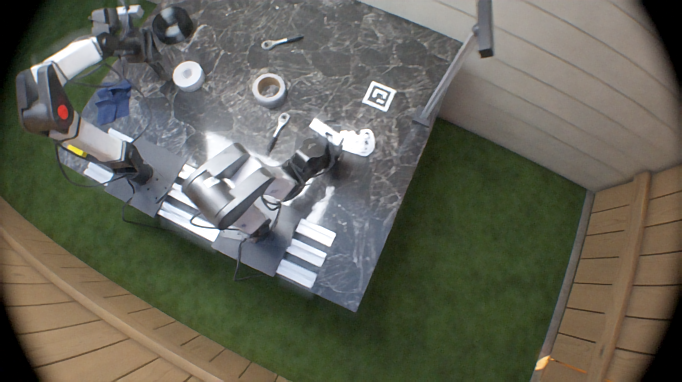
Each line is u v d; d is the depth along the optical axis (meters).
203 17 1.077
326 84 1.026
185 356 1.126
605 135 1.304
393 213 0.936
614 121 1.208
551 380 1.415
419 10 1.195
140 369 0.950
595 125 1.286
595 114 1.233
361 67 1.045
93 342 0.939
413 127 1.001
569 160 1.606
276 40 1.060
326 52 1.054
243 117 0.991
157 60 0.892
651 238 1.203
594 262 1.512
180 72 0.980
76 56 0.582
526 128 1.555
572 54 1.036
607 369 1.125
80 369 0.769
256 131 0.982
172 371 1.043
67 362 0.758
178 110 0.991
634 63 0.921
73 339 0.883
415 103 1.021
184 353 1.145
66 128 0.551
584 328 1.378
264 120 0.991
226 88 1.013
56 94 0.509
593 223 1.643
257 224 0.702
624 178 1.497
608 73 1.019
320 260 0.866
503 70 1.281
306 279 0.853
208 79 1.019
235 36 1.060
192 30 1.063
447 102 1.664
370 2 1.263
